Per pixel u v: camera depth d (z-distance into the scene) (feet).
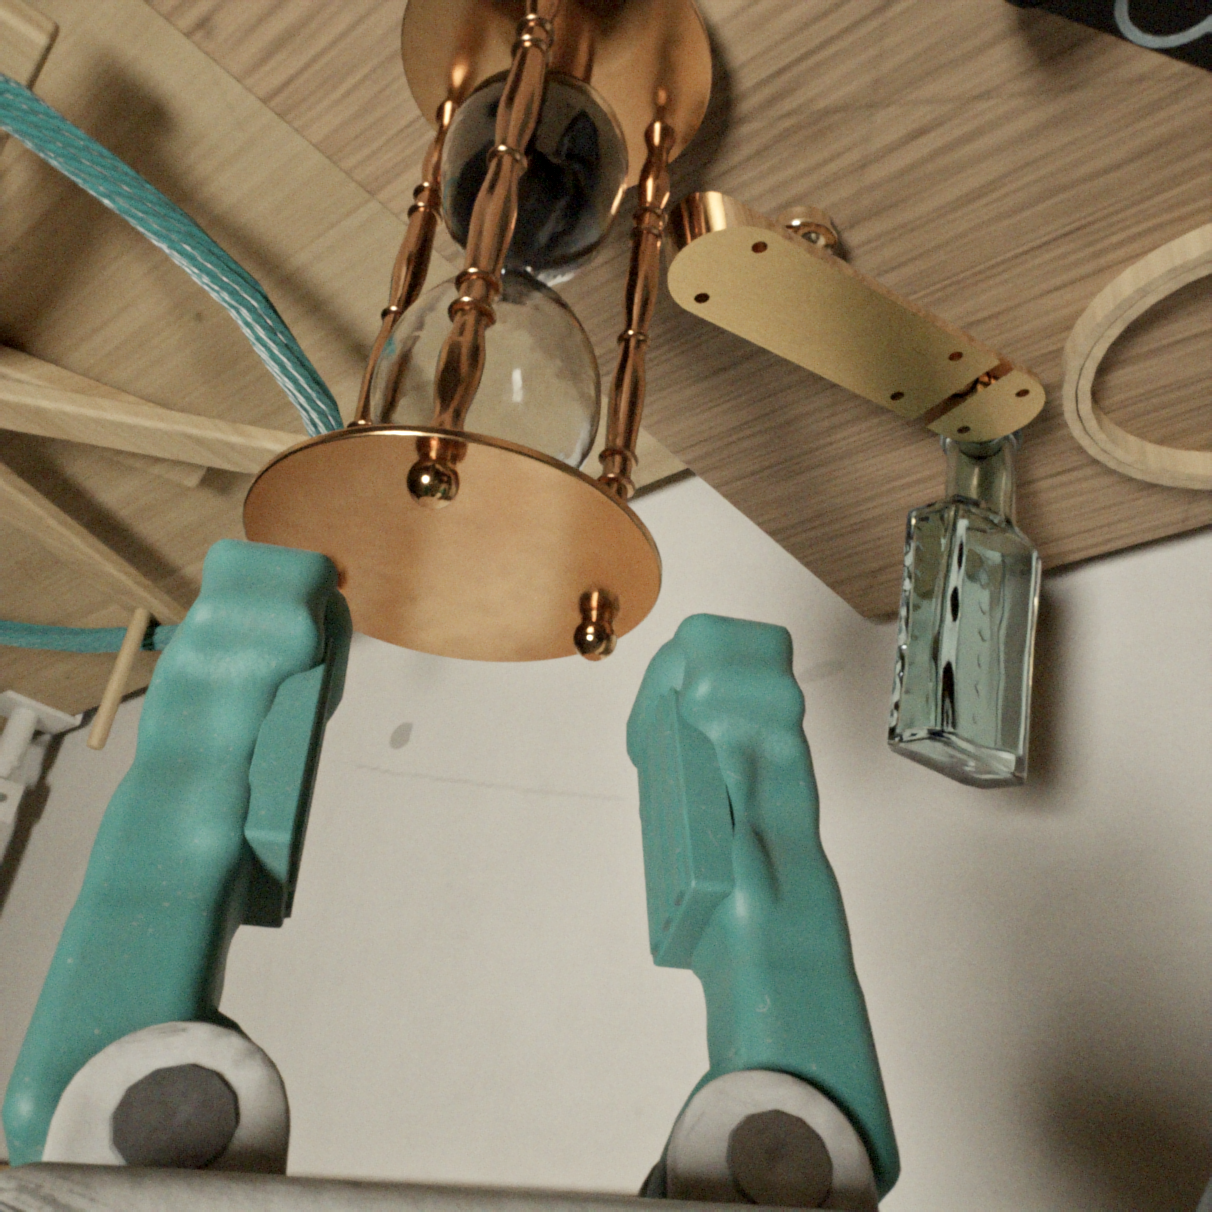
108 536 2.403
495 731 2.130
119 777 3.054
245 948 2.326
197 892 0.364
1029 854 1.377
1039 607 1.520
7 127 1.296
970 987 1.349
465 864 2.016
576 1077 1.654
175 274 1.735
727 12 0.877
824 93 0.926
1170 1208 1.125
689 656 0.479
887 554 1.465
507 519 0.626
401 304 0.827
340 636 0.461
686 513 2.065
